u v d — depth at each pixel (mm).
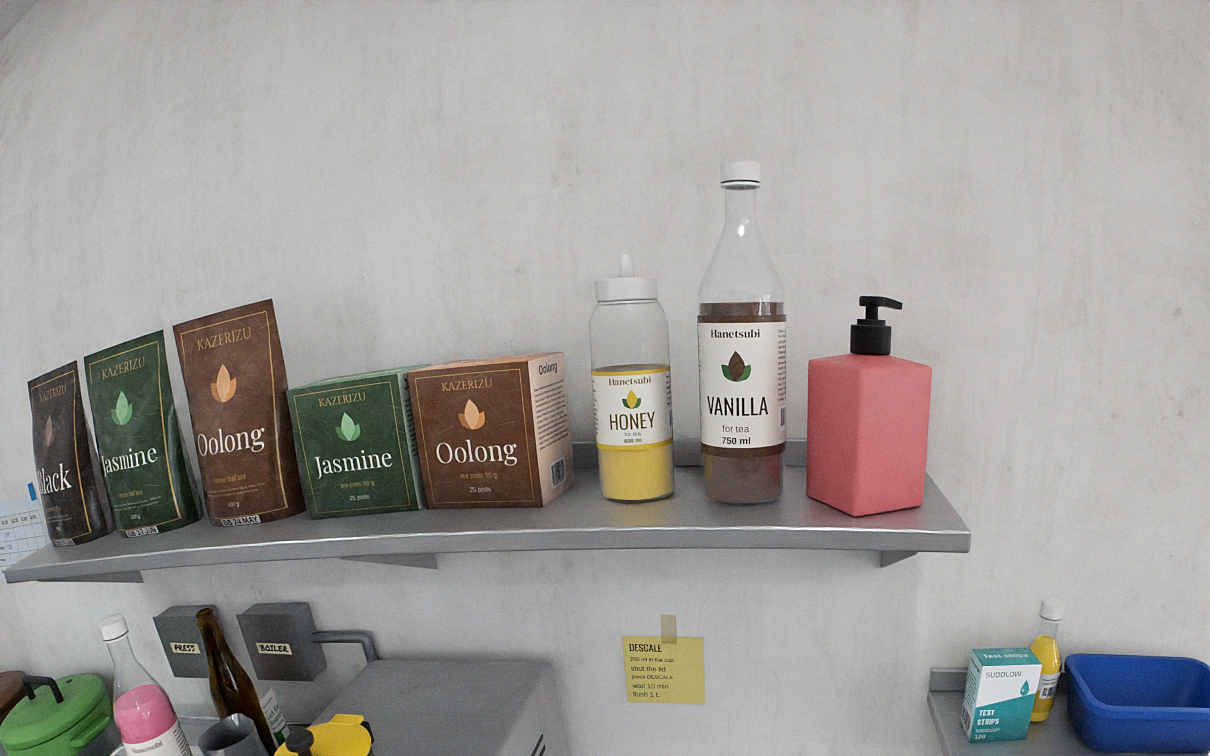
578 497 654
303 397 576
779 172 605
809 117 575
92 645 911
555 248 646
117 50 438
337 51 517
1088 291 643
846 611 840
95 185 550
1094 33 500
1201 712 699
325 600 856
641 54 544
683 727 931
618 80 558
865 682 887
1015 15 502
